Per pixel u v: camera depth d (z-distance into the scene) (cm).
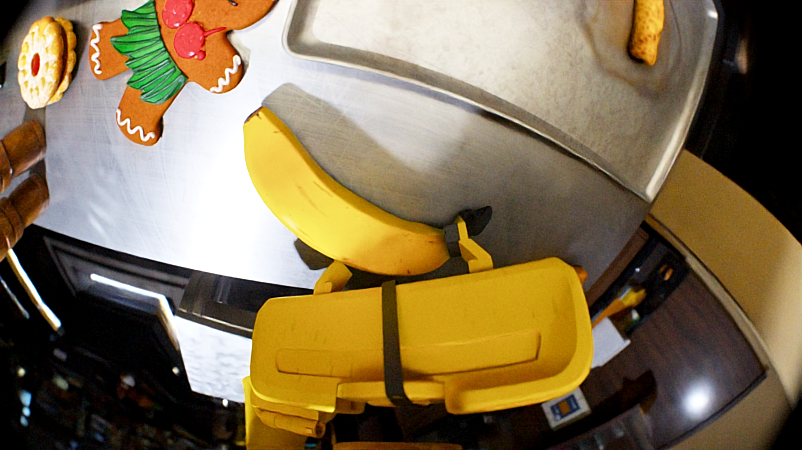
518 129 16.7
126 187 12.8
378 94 13.9
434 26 11.4
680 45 11.0
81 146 9.3
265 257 19.6
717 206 16.3
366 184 17.5
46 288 102.6
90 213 12.5
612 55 12.7
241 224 17.3
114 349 98.6
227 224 17.0
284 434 33.1
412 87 13.9
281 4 9.3
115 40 6.1
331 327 13.9
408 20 11.0
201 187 14.8
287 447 31.9
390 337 11.6
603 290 69.5
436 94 14.4
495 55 12.8
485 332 11.2
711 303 51.2
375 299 14.2
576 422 96.1
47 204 9.4
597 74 13.8
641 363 76.5
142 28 6.6
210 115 12.2
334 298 15.1
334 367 12.5
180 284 139.4
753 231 10.6
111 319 112.0
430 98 14.5
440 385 10.1
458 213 20.4
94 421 167.5
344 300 14.8
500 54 12.8
